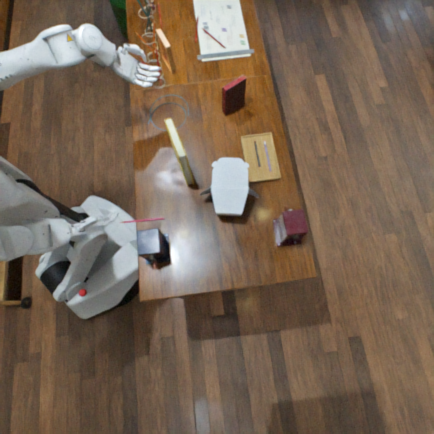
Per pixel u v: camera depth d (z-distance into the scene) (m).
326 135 2.268
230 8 1.467
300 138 2.263
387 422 1.700
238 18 1.446
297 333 1.851
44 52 0.827
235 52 1.377
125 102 2.382
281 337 1.846
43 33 0.798
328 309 1.891
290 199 1.162
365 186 2.140
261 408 1.731
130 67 0.987
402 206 2.091
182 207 1.158
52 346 1.846
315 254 1.998
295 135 2.272
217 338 1.849
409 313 1.877
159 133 1.258
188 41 1.407
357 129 2.282
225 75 1.344
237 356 1.817
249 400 1.746
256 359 1.811
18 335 1.868
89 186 2.167
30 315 1.904
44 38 0.815
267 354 1.818
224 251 1.104
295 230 0.987
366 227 2.049
